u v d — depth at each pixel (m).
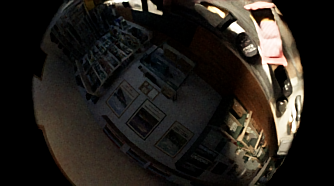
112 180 0.508
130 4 0.194
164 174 1.253
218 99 1.908
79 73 1.290
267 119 0.905
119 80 1.848
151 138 1.575
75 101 1.203
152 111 1.724
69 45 1.140
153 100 1.778
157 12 0.198
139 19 1.556
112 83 1.814
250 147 1.050
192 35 1.195
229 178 1.174
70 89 1.208
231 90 1.497
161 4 0.162
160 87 1.744
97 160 0.664
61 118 0.516
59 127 0.372
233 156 1.473
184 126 1.677
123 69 1.893
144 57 1.629
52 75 0.548
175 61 1.872
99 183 0.286
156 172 1.265
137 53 2.078
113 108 1.660
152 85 1.863
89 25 1.488
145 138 1.550
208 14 0.123
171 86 1.392
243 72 0.984
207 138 1.615
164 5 0.167
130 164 1.182
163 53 1.988
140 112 1.698
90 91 1.313
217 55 1.175
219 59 1.205
